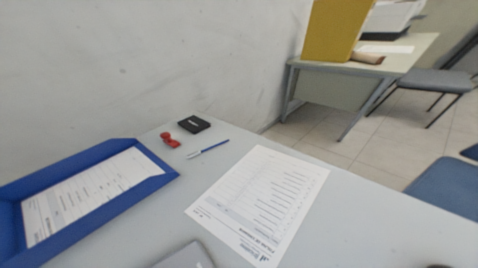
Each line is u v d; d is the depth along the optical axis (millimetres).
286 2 791
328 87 1096
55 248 286
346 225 291
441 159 671
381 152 1227
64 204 374
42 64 383
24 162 468
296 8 864
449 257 244
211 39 638
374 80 904
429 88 1142
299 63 1041
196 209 340
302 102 1828
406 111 1587
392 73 792
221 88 834
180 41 564
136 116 615
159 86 607
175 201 360
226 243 287
